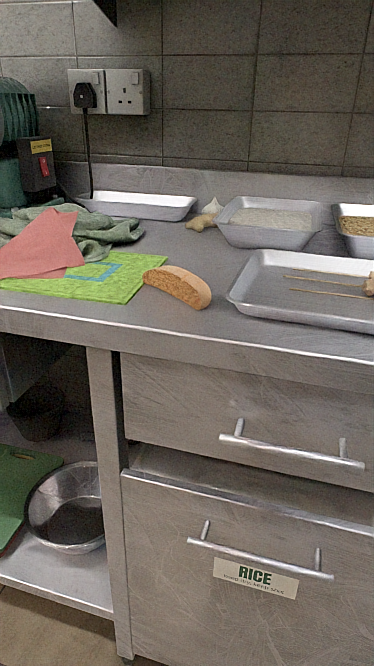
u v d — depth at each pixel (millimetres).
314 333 496
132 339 514
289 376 476
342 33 803
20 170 946
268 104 889
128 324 509
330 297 582
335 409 488
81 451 1264
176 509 649
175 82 920
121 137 1004
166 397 550
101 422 629
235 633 754
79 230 723
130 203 926
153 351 513
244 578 677
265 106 893
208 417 545
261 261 692
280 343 474
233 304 564
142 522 686
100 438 645
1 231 757
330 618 663
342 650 691
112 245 777
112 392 597
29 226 708
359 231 756
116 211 962
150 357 528
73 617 1046
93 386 601
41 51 967
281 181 933
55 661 964
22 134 934
